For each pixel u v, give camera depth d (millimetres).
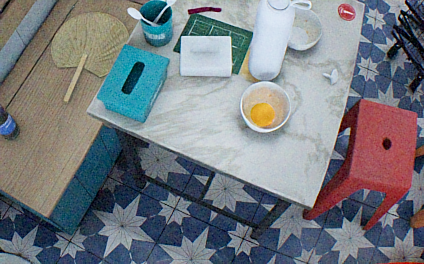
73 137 1377
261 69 958
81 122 1398
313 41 987
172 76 1078
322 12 1046
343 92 914
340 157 1468
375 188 1016
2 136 1446
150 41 1124
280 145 903
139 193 1656
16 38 1567
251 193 1523
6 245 1676
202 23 1133
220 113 990
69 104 1446
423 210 1115
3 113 1407
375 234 1228
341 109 894
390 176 981
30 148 1396
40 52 1592
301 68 984
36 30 1658
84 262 1561
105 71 1469
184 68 1035
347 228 1299
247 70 1027
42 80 1525
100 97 1023
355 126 1125
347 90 912
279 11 799
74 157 1339
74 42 1569
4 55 1539
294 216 1415
